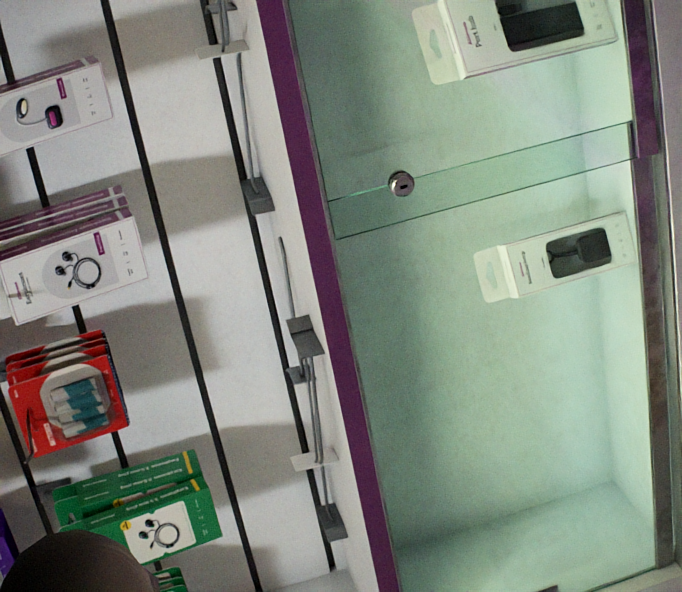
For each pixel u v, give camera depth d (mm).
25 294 1313
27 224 1359
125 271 1346
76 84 1242
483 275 1504
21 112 1231
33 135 1245
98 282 1339
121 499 1496
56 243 1305
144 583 114
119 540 1463
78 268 1325
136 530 1466
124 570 113
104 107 1262
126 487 1504
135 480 1513
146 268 1354
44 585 109
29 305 1320
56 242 1305
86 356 1419
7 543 1483
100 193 1388
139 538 1472
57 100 1241
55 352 1427
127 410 1460
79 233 1313
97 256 1328
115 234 1326
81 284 1333
